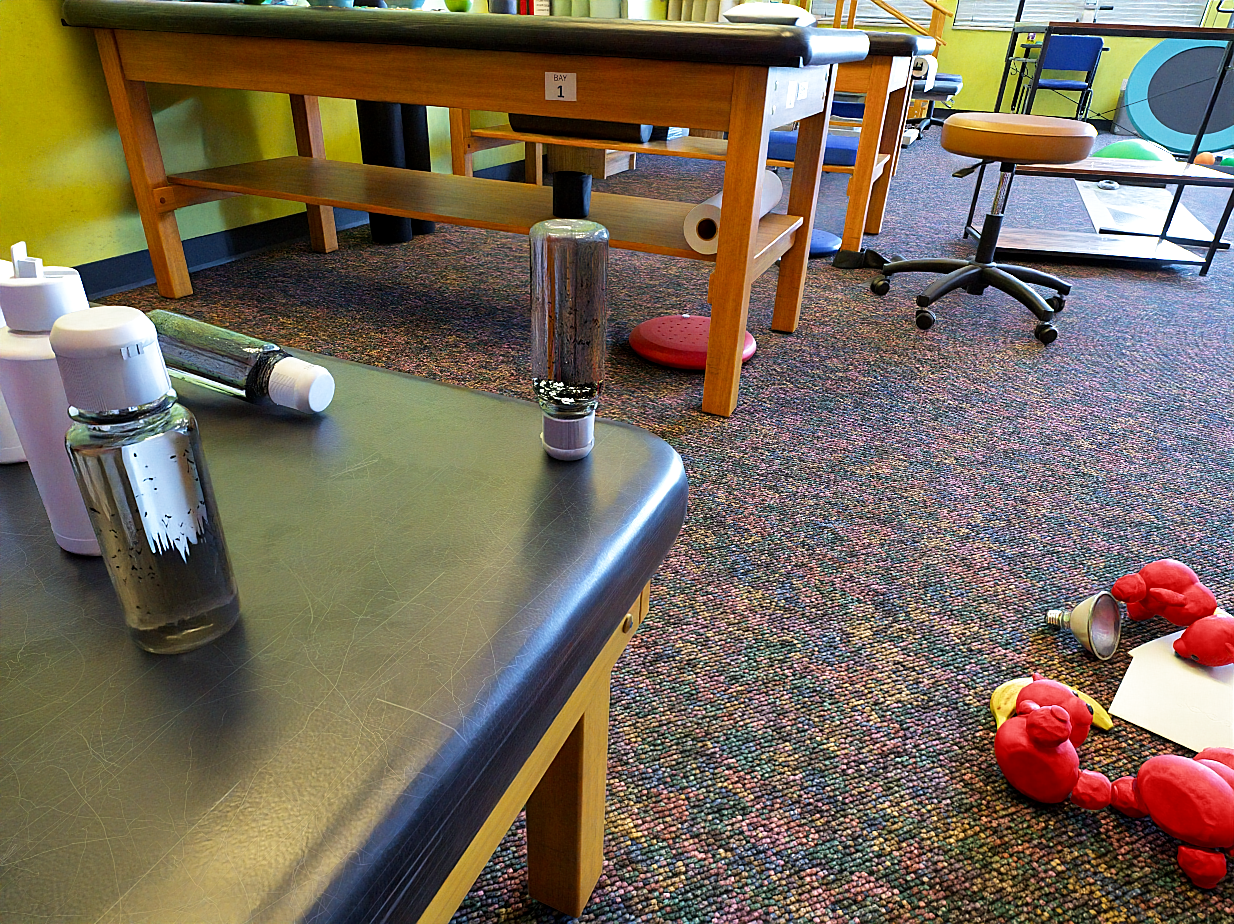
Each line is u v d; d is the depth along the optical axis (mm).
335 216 3090
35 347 365
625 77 1517
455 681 352
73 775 301
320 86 1800
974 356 2142
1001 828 859
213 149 2541
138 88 2063
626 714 982
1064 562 1305
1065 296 2685
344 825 289
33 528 440
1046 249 3044
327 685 346
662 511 512
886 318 2403
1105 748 962
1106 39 7735
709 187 4288
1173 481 1564
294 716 330
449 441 549
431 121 3494
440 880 324
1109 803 840
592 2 3740
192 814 288
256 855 275
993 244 2369
